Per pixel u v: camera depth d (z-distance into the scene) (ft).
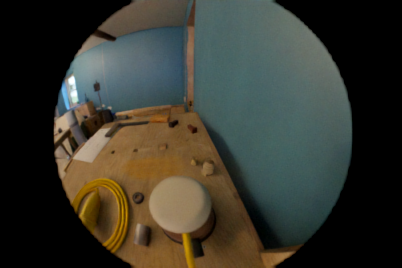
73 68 4.202
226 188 0.834
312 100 0.312
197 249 0.322
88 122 5.379
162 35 6.652
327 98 0.227
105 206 0.517
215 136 1.876
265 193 0.695
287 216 0.427
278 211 0.521
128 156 1.084
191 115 2.146
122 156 1.070
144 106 10.153
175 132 1.581
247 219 0.580
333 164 0.211
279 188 0.555
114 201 0.591
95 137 1.347
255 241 0.418
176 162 1.079
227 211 0.654
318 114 0.292
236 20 0.639
